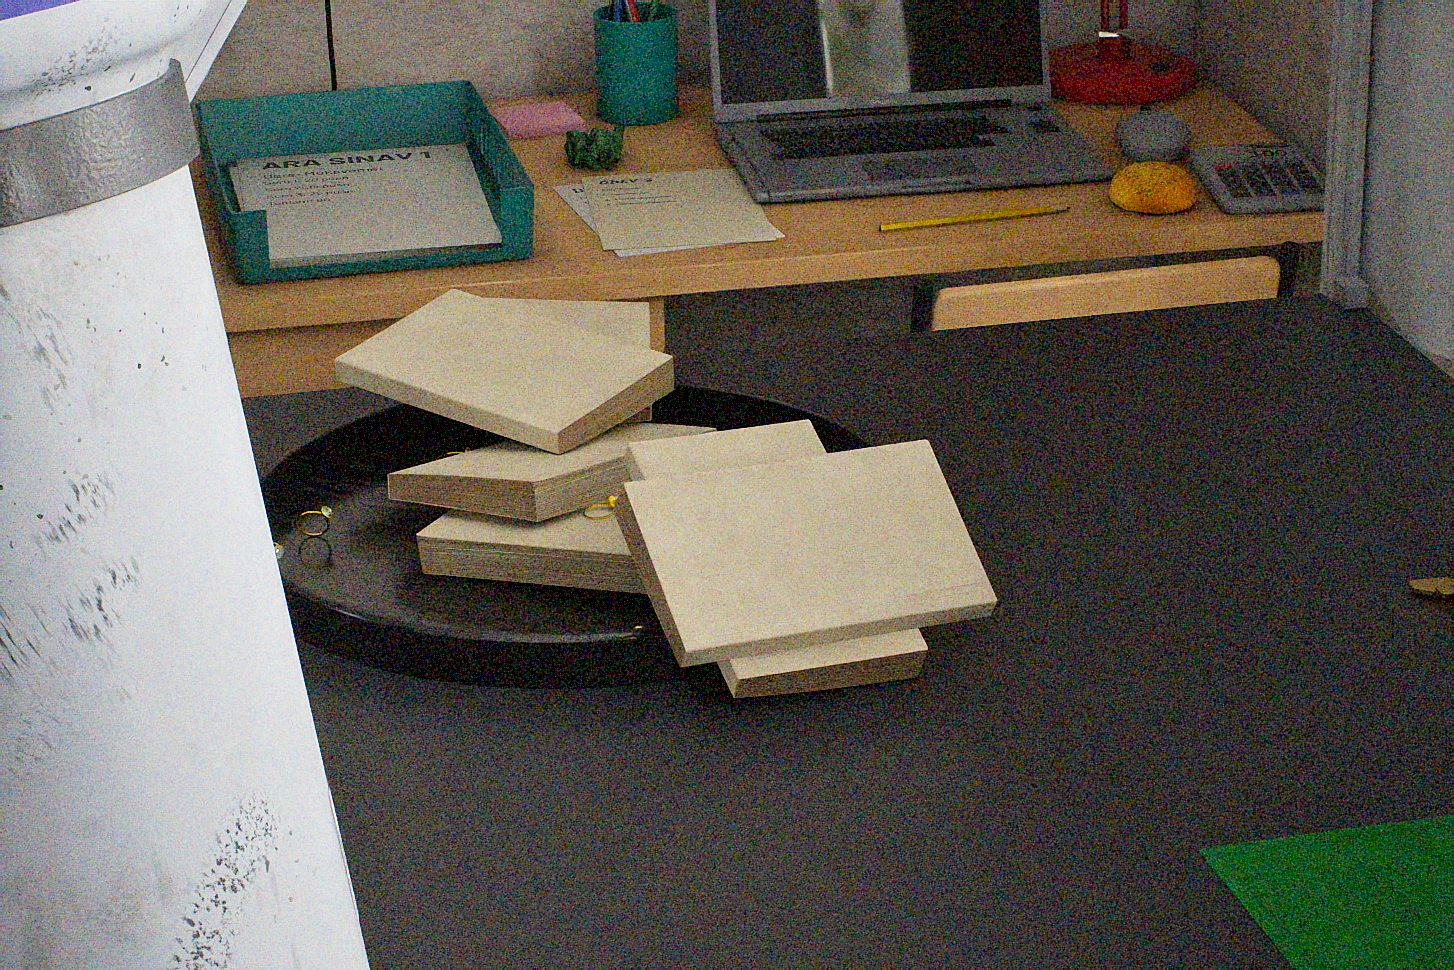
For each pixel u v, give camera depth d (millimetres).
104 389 753
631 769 1704
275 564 808
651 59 3242
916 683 1789
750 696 1757
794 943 1543
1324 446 2084
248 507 792
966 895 1581
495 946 1545
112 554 759
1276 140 3188
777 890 1588
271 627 797
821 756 1713
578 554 1873
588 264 2889
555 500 1903
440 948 1544
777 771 1699
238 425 792
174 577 769
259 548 795
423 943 1548
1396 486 2024
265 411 2169
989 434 2112
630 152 3186
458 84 3183
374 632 1808
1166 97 3310
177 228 770
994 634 1843
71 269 745
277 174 3101
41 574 755
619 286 2875
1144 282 2659
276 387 2864
